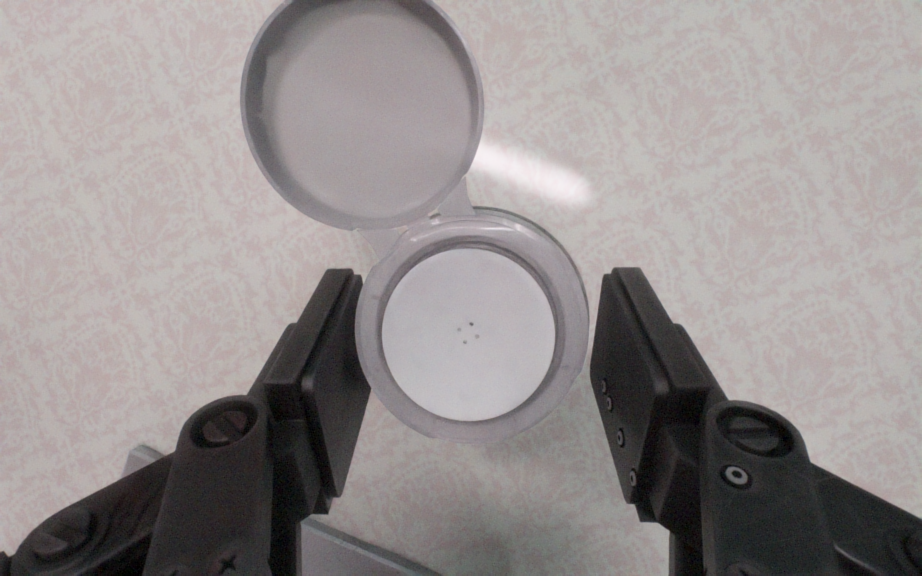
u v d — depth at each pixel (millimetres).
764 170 207
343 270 106
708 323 211
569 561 220
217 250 229
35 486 242
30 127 235
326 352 85
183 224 230
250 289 229
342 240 224
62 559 60
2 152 237
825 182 205
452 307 92
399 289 90
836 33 203
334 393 89
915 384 205
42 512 242
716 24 207
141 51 229
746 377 211
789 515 57
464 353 93
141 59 229
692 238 211
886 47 201
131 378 235
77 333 237
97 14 230
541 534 221
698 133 209
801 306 208
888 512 63
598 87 212
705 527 59
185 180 229
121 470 237
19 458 242
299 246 226
